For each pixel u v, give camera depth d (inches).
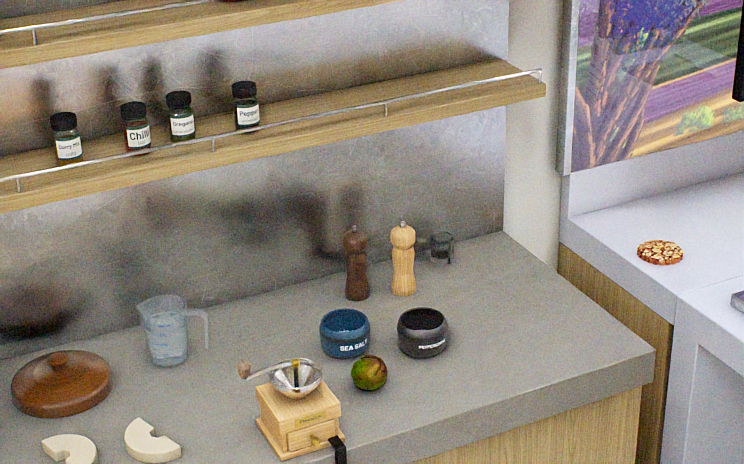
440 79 98.58
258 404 87.40
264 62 93.23
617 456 96.74
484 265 105.15
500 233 110.52
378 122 91.33
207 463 81.39
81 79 87.25
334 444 81.74
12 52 76.80
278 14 83.98
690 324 98.74
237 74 92.63
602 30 105.78
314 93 96.32
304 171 98.90
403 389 88.57
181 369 91.83
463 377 89.73
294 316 98.38
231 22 82.65
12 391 87.97
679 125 114.60
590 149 110.84
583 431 93.64
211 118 92.32
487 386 88.58
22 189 81.59
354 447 82.58
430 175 104.79
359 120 91.04
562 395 89.72
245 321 97.90
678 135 115.08
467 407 86.30
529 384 88.65
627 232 109.91
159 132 90.08
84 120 88.63
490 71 99.94
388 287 102.20
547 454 92.87
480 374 90.02
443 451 86.55
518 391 87.89
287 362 81.20
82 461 80.48
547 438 92.12
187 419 85.99
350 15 94.89
